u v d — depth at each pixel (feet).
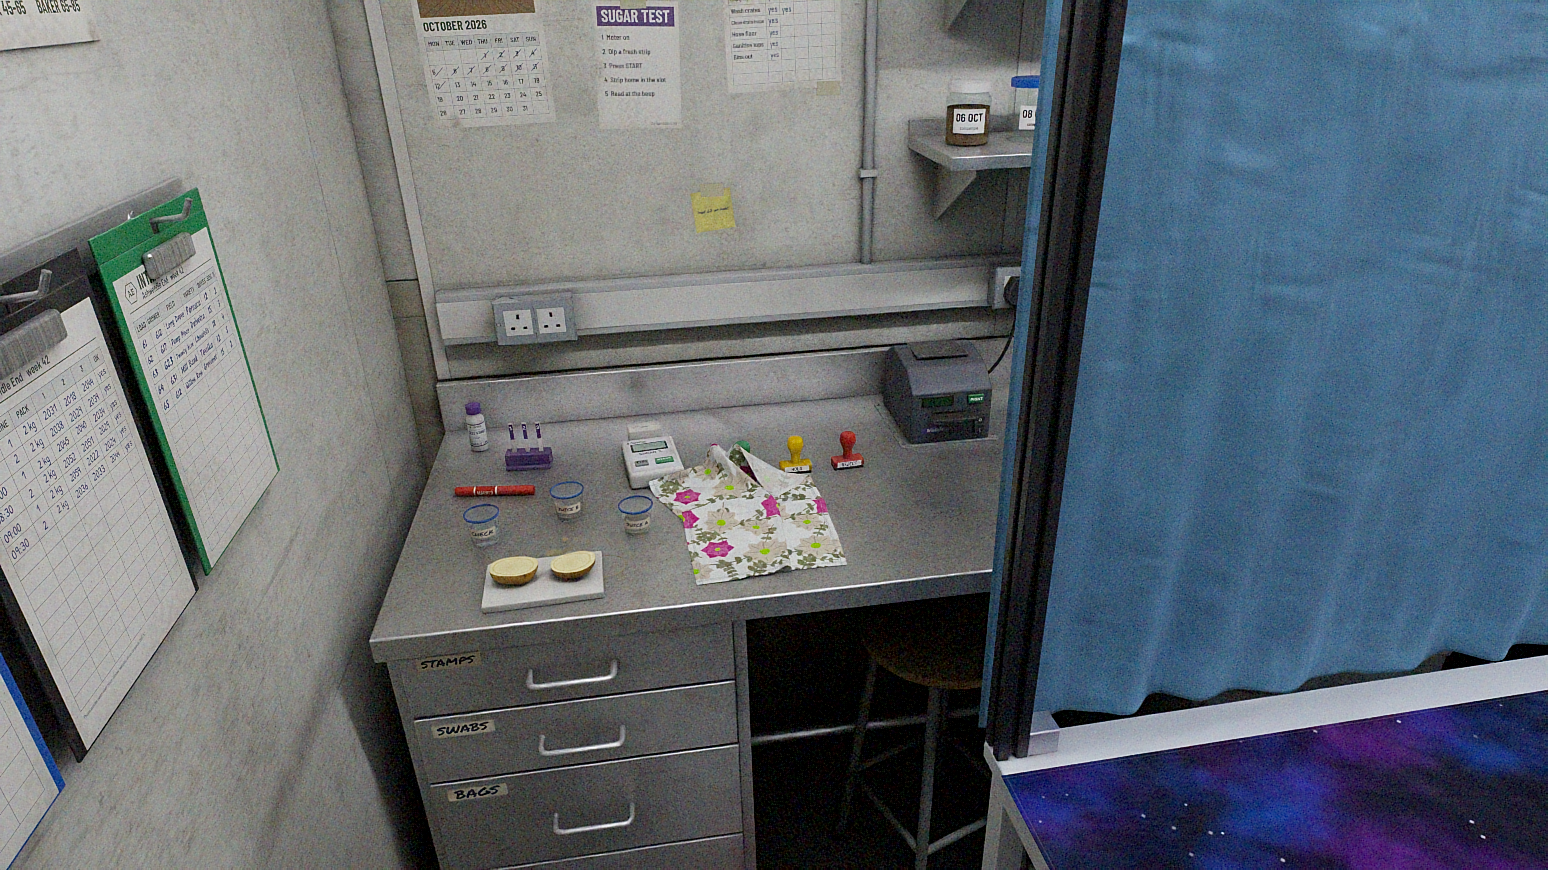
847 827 6.732
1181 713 3.915
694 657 4.532
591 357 6.082
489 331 5.777
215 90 3.516
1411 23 2.845
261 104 3.956
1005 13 5.554
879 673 7.684
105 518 2.436
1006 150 5.205
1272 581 3.795
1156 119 2.837
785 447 5.720
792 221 5.899
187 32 3.328
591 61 5.311
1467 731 3.783
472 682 4.389
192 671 2.960
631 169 5.605
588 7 5.189
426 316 5.787
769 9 5.339
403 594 4.416
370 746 4.613
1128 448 3.380
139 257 2.724
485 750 4.578
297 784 3.693
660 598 4.341
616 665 4.427
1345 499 3.597
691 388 6.174
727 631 4.495
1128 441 3.366
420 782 4.685
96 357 2.461
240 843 3.176
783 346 6.262
